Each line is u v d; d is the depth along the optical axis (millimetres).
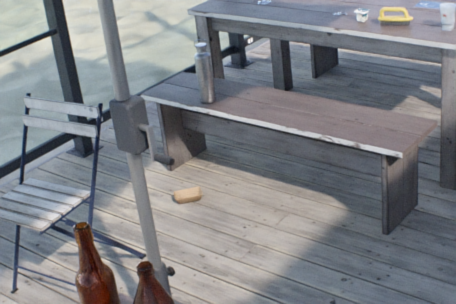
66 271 3322
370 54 5343
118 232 3572
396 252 3184
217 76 4287
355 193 3659
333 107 3501
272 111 3534
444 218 3384
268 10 3947
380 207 3519
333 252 3238
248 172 3968
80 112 2971
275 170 3955
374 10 3761
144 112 2366
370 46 3565
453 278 2978
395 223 3338
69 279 3264
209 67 3626
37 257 3447
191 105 3709
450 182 3572
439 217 3385
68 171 4204
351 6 3862
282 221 3506
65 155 4394
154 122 4678
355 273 3086
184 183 3935
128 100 2339
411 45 3422
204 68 3616
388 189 3201
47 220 2838
